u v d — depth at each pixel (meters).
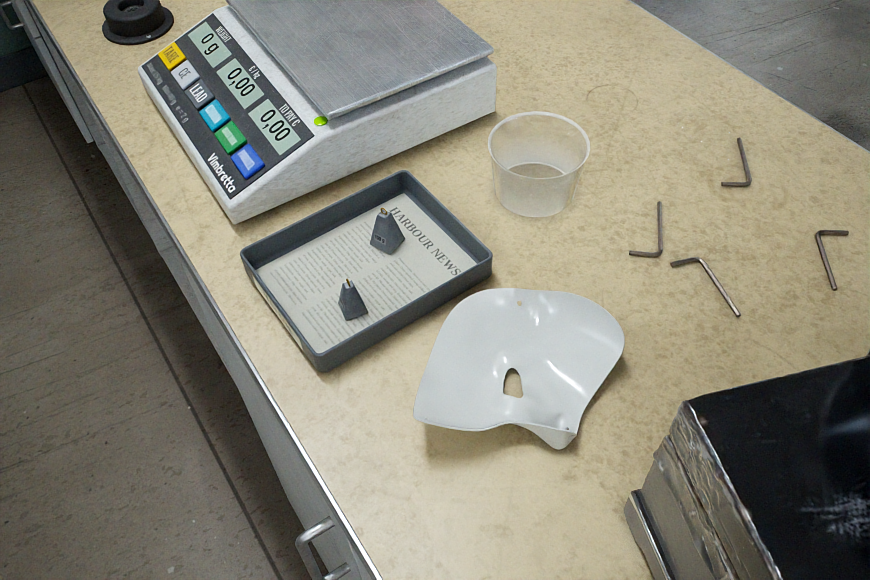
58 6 1.027
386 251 0.724
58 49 0.965
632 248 0.727
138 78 0.921
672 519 0.479
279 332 0.676
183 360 1.766
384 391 0.634
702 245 0.727
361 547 0.553
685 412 0.425
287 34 0.813
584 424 0.610
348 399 0.630
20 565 1.476
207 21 0.874
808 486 0.391
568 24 0.970
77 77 0.926
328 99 0.740
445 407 0.603
